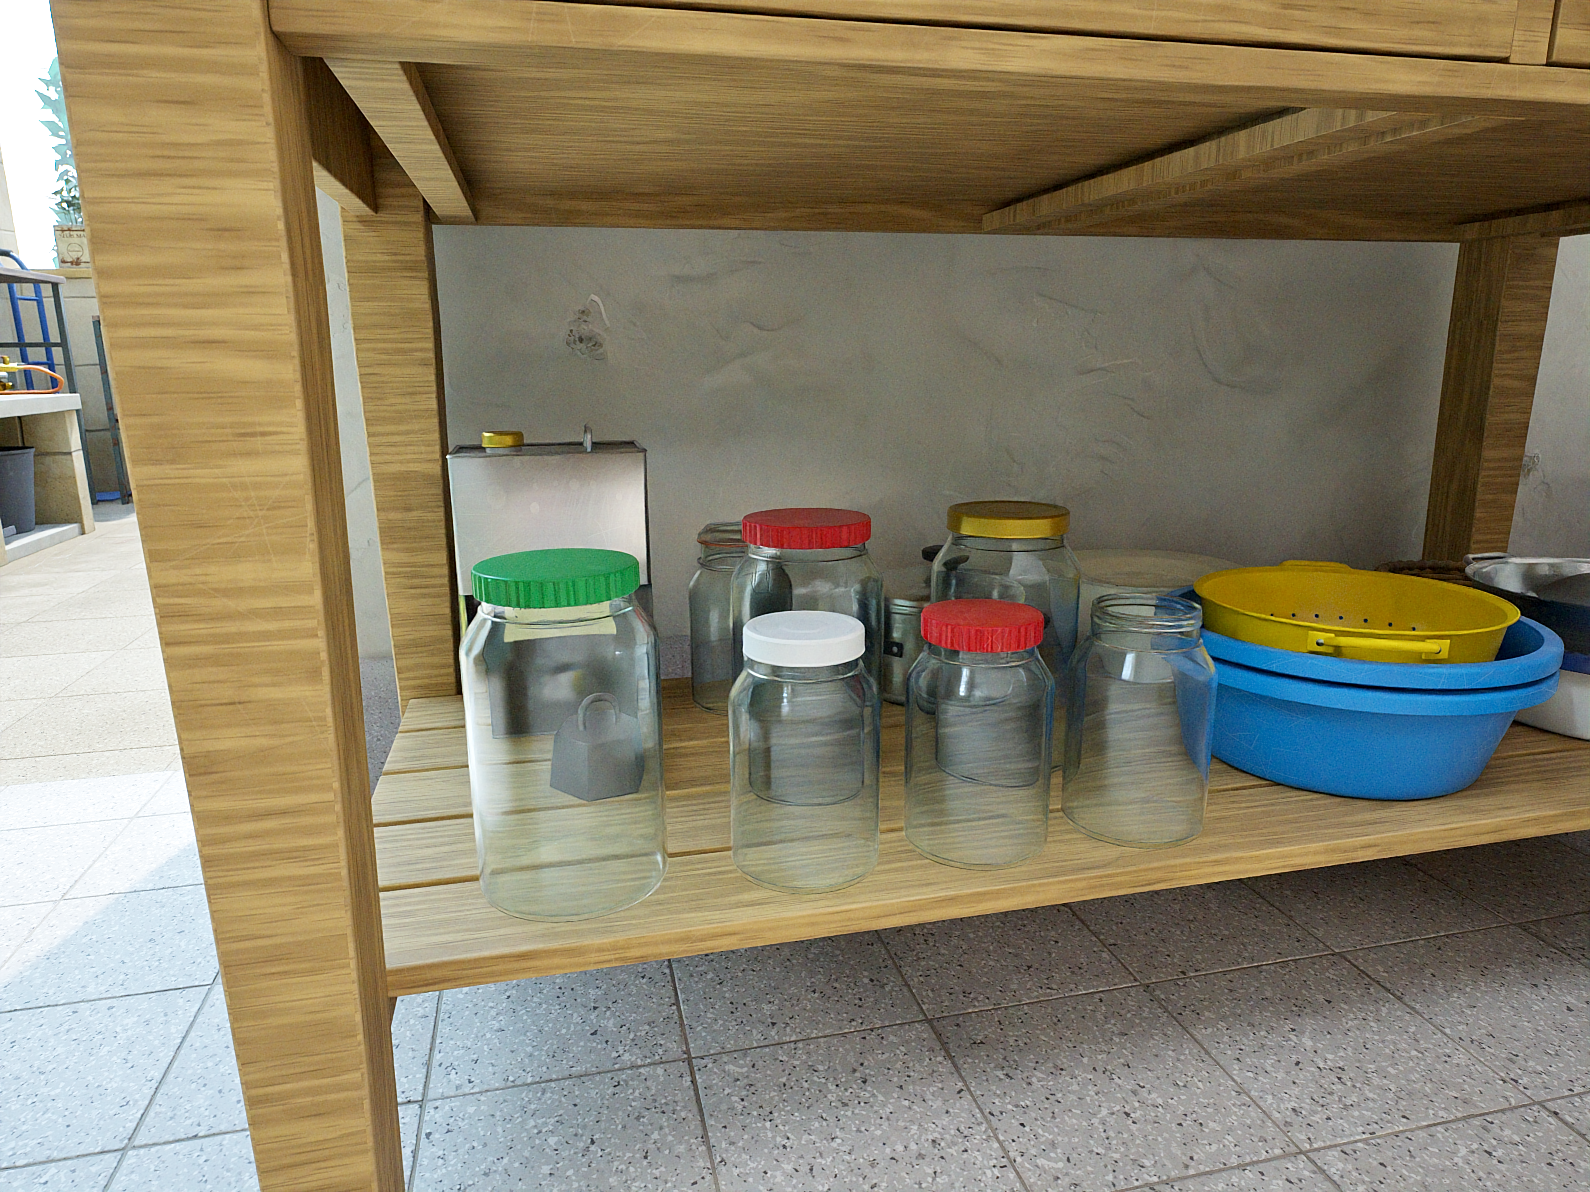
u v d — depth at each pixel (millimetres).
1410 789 776
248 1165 729
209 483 435
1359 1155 728
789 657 631
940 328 1239
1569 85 556
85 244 4336
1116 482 1340
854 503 1264
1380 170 926
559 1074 818
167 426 426
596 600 601
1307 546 1431
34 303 4320
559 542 909
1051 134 760
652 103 655
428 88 613
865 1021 879
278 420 435
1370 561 1461
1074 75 494
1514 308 1256
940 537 1300
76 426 3396
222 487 436
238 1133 759
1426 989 916
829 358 1216
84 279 4342
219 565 443
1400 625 924
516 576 596
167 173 406
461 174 828
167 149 405
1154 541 1373
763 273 1176
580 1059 835
